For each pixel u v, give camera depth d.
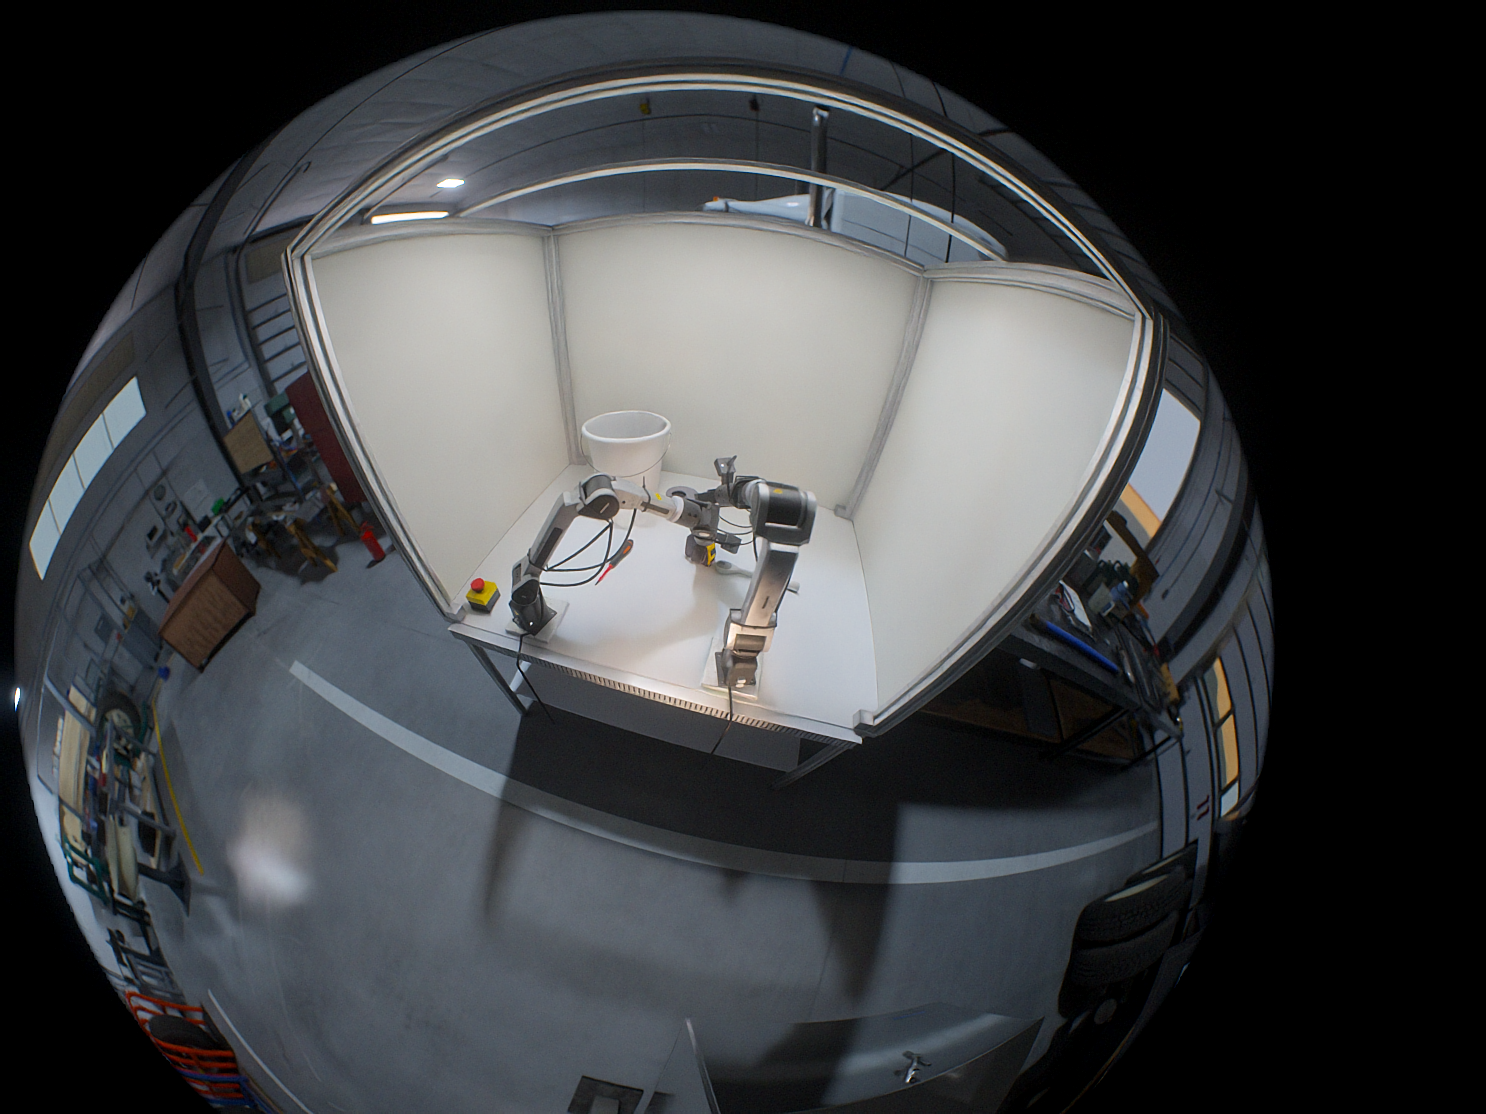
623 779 1.387
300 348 3.250
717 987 0.881
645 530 1.091
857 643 0.841
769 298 0.653
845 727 0.712
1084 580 0.873
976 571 0.431
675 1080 0.351
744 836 1.239
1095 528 0.148
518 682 1.390
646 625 0.876
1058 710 1.202
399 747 1.425
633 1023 0.794
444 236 0.320
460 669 1.683
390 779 1.329
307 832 1.093
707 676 0.776
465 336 0.585
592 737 1.492
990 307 0.207
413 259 0.309
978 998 0.507
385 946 0.862
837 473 1.071
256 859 0.899
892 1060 0.213
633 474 1.046
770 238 0.478
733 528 1.102
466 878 1.115
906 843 1.134
